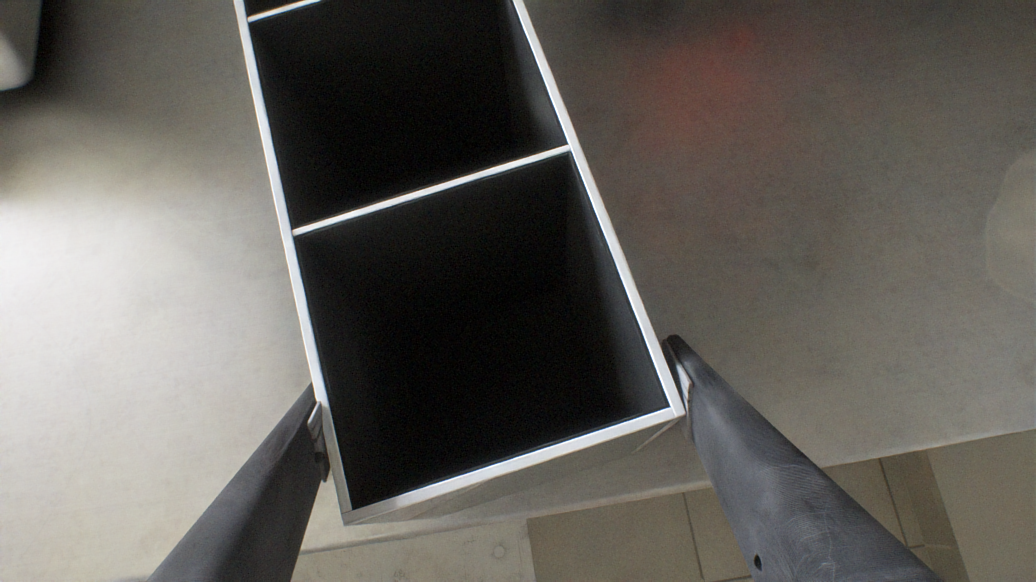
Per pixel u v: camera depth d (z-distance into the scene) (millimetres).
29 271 306
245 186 313
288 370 283
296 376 282
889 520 1070
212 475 271
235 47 339
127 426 280
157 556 262
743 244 288
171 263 302
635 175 302
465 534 1094
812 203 292
